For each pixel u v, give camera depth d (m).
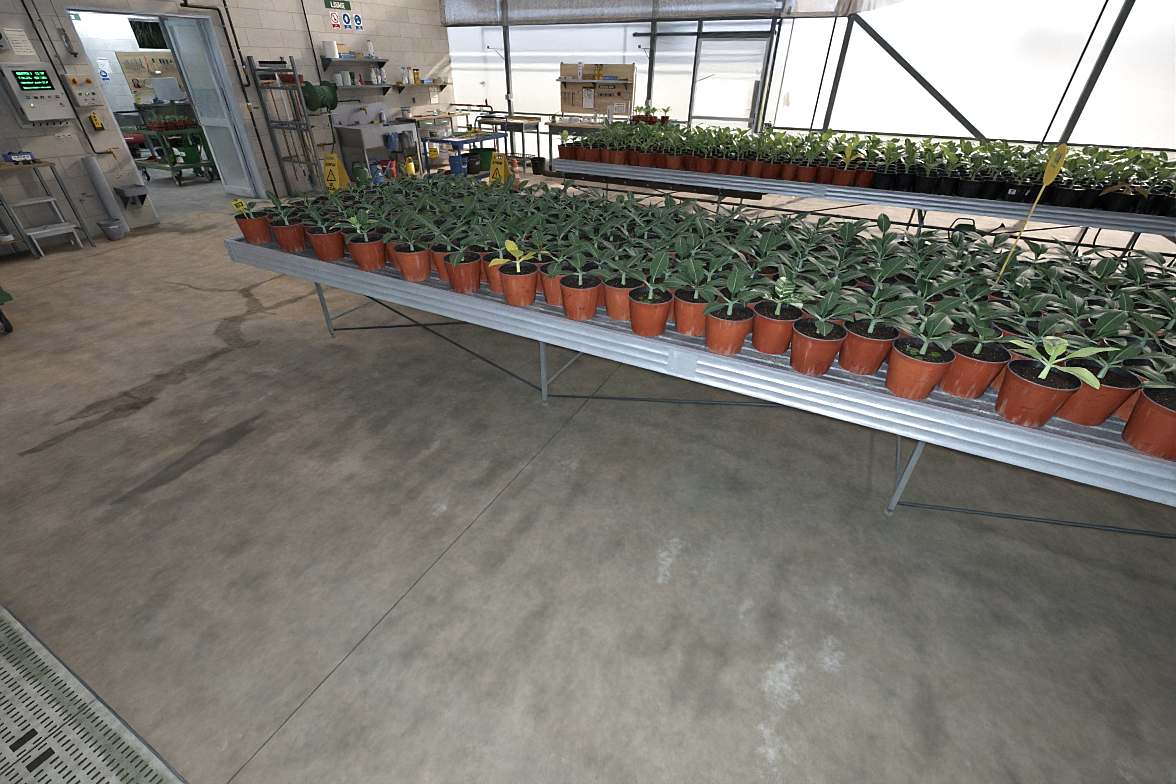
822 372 1.875
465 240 2.413
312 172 7.942
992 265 2.332
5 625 1.837
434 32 9.332
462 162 7.370
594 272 2.126
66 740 1.529
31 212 5.382
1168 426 1.449
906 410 1.706
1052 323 1.737
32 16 5.035
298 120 6.951
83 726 1.561
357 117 8.398
